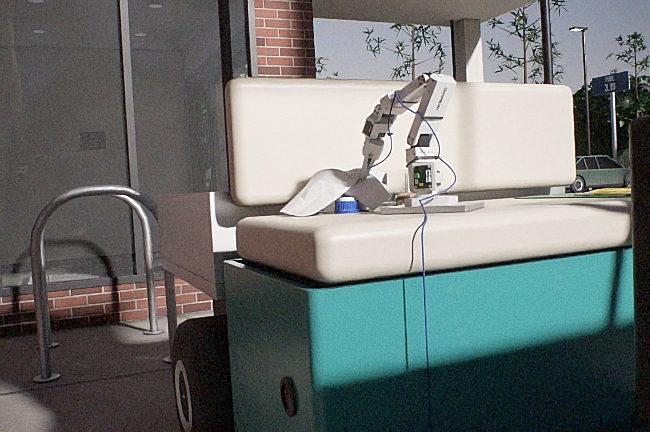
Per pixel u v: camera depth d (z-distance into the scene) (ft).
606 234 3.864
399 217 3.420
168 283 9.962
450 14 41.632
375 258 3.203
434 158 3.985
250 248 4.133
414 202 3.757
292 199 4.411
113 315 13.289
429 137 3.991
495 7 40.367
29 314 12.612
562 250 3.745
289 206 4.333
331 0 37.096
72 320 12.954
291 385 3.447
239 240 4.365
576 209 3.791
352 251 3.149
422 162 3.973
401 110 4.129
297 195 4.421
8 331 12.455
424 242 3.320
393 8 39.521
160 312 13.692
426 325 3.258
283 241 3.529
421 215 3.497
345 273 3.148
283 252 3.542
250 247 4.131
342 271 3.137
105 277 13.320
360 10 39.601
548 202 4.221
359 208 4.462
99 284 13.136
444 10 40.564
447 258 3.390
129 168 13.374
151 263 12.088
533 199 4.870
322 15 40.305
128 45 13.264
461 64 43.349
